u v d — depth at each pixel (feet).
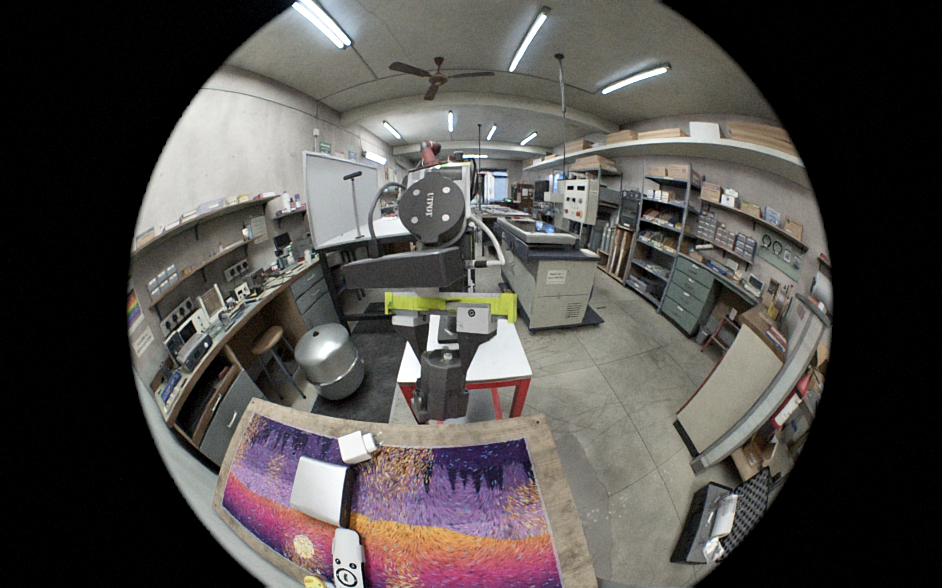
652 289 7.396
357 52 1.896
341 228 5.290
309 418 0.945
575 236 4.766
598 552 0.996
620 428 2.930
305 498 0.422
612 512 1.556
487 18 1.424
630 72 2.282
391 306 0.900
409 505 0.625
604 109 5.838
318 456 0.732
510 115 9.138
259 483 0.362
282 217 4.054
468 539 0.492
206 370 1.207
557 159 12.848
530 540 0.470
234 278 2.465
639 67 1.784
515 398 1.677
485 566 0.359
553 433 3.117
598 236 10.437
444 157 22.456
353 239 4.127
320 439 0.837
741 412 0.970
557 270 4.633
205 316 1.391
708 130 1.772
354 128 7.378
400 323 0.838
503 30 1.934
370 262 0.516
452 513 0.613
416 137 12.882
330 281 4.581
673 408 2.919
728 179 2.356
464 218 0.602
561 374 4.376
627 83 2.999
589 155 9.728
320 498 0.462
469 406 2.659
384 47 2.114
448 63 3.746
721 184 2.795
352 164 5.274
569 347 5.176
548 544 0.434
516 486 0.740
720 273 3.299
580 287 4.954
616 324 6.000
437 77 3.733
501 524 0.561
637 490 1.731
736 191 2.054
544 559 0.363
